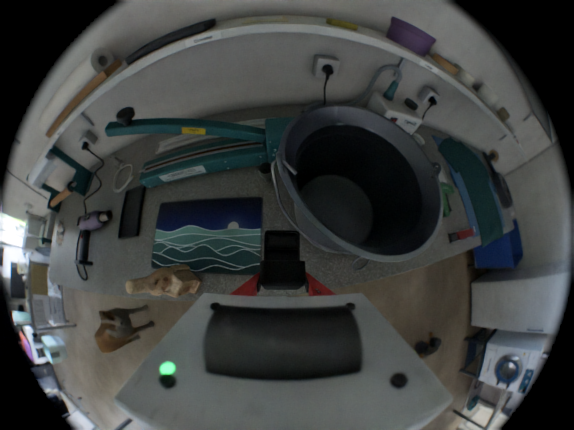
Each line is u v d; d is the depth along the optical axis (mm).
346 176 457
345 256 419
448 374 996
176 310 1175
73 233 393
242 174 465
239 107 539
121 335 681
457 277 1307
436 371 1033
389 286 1283
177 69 297
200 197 445
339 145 351
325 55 337
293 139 246
